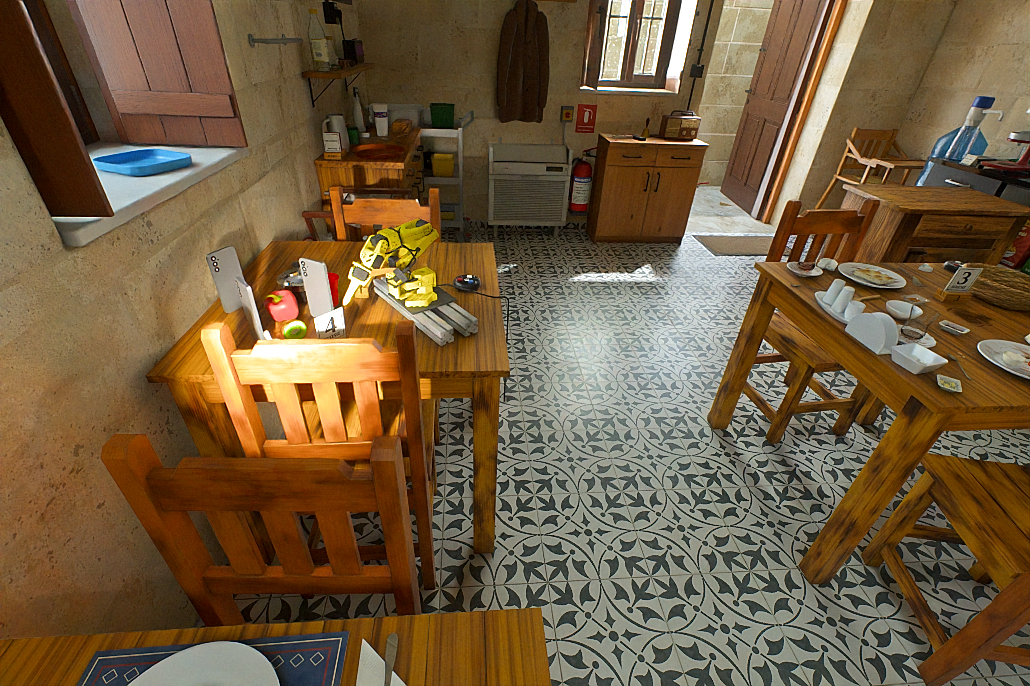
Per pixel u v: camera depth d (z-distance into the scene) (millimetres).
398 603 834
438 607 1367
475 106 3505
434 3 3143
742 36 4777
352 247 1660
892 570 1426
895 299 1489
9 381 740
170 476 659
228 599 875
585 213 3841
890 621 1388
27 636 766
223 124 1397
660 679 1236
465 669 572
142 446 649
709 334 2727
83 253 884
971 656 1138
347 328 1210
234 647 559
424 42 3259
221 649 558
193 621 1223
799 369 1806
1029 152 2657
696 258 3694
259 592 820
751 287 3287
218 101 1356
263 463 658
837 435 2046
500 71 3297
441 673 567
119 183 1097
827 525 1397
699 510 1691
